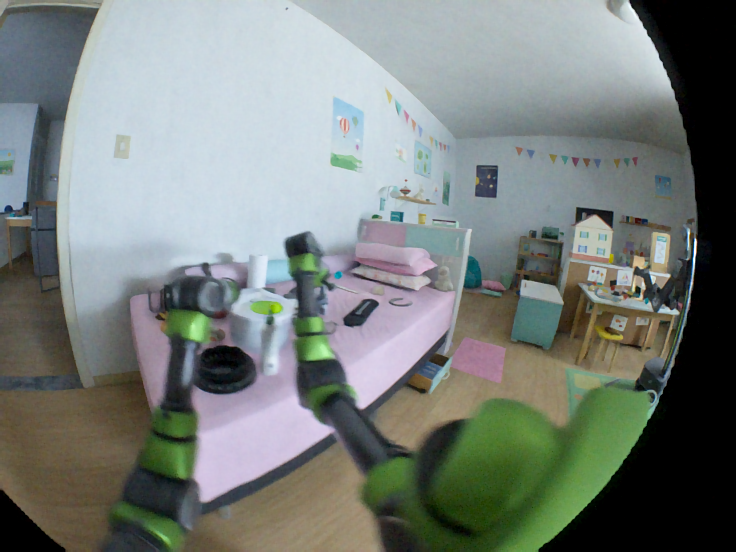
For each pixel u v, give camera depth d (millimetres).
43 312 1480
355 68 2082
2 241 1928
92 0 719
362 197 2309
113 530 98
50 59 1669
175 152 1208
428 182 3367
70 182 879
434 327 1305
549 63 1399
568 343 1465
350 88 2058
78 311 934
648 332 702
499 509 62
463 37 1581
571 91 1596
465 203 4169
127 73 969
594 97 1428
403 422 1024
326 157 1943
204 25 1173
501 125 3134
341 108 2001
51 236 2288
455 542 64
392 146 2600
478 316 2375
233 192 1463
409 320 1089
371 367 839
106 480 479
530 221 3243
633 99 912
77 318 930
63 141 820
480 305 2718
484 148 3832
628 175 1751
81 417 727
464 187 4175
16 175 2594
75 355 902
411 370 1181
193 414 300
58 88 2393
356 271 1844
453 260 1624
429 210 3478
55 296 1832
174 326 344
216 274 1250
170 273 1258
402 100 2699
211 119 1313
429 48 1874
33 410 592
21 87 1956
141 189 1117
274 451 559
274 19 1468
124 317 1098
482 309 2578
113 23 845
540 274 2905
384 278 1656
